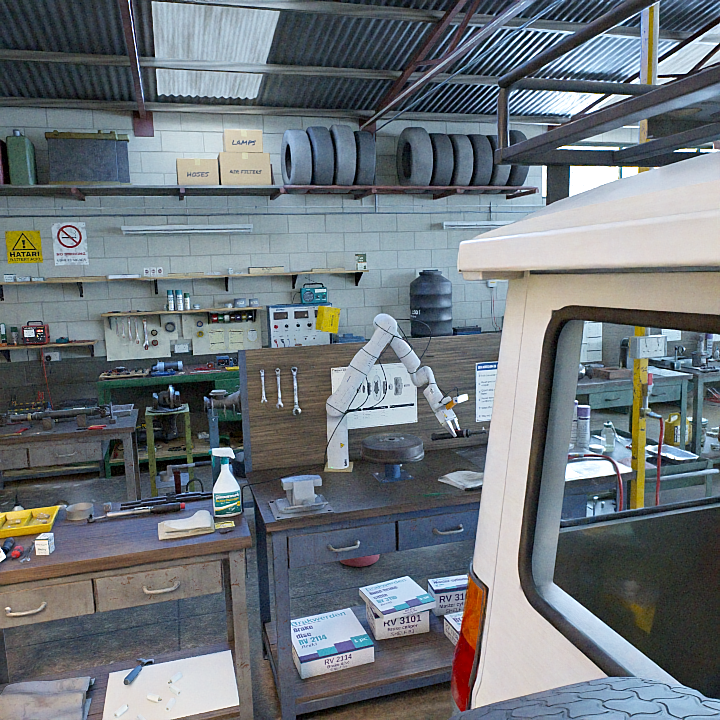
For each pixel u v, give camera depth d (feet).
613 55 19.147
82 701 7.971
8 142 17.830
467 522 8.473
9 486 18.745
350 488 8.710
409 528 8.245
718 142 26.333
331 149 19.829
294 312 21.720
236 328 21.768
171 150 20.564
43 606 7.042
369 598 9.572
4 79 17.696
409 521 8.233
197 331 21.421
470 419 10.518
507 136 3.481
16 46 16.132
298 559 7.873
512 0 15.741
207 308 21.181
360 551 8.092
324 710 8.690
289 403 9.634
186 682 8.550
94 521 8.163
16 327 19.624
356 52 17.729
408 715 8.536
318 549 7.930
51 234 19.893
